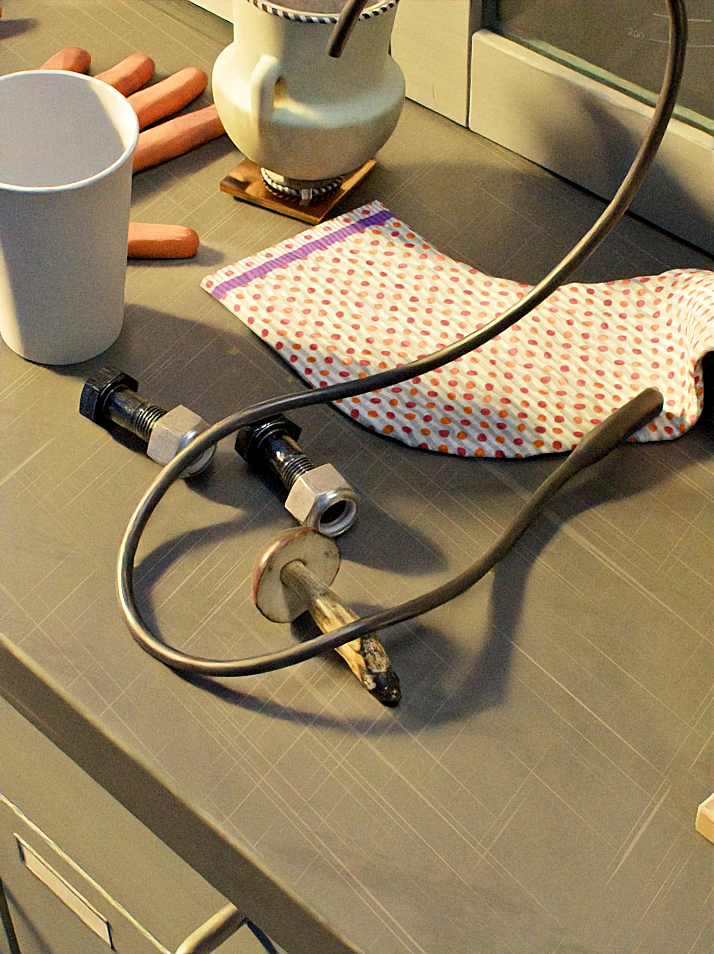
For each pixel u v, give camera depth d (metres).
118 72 0.843
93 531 0.642
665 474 0.658
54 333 0.692
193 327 0.724
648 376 0.691
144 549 0.635
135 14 0.904
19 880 0.843
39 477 0.662
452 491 0.653
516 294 0.728
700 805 0.539
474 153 0.810
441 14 0.793
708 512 0.644
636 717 0.577
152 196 0.790
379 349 0.705
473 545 0.634
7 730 0.736
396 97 0.747
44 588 0.622
